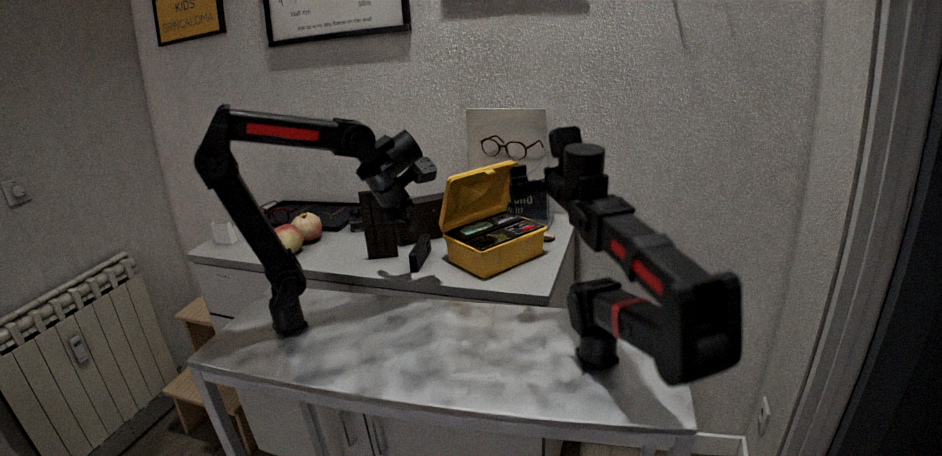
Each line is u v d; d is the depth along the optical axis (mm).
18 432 1277
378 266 1167
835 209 972
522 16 1243
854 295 906
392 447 1353
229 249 1309
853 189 887
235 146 1684
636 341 622
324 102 1510
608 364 785
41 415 1279
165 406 1883
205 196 1826
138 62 1671
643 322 602
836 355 964
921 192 769
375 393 760
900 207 818
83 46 1433
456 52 1331
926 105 735
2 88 1194
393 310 992
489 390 757
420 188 1528
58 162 1402
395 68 1400
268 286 1247
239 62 1545
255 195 1741
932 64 707
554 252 1186
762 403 1361
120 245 1681
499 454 1237
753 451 1402
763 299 1338
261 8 1445
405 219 965
